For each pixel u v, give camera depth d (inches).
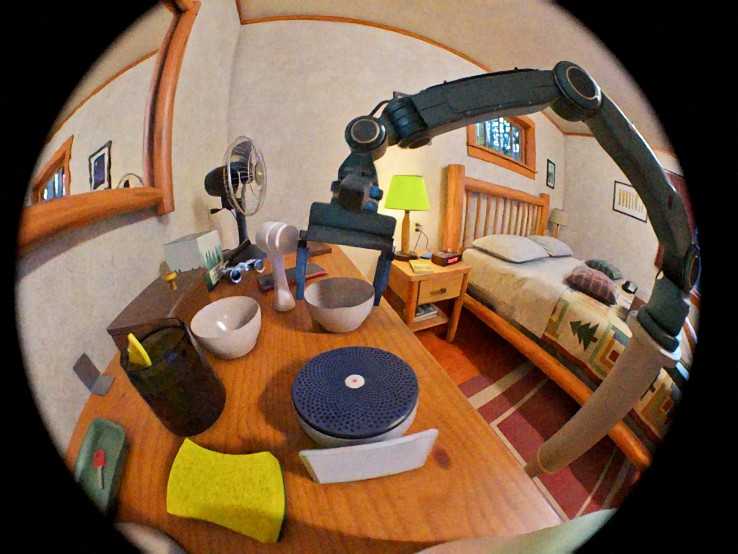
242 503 2.59
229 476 3.20
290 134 38.80
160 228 15.12
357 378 6.51
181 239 14.16
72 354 3.15
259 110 33.76
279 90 32.73
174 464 2.84
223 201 21.06
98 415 2.93
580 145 52.73
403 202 43.43
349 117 40.55
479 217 58.53
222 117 28.73
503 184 61.21
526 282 37.72
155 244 14.32
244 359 8.88
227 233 38.44
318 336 10.75
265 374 8.15
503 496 2.84
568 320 27.10
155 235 14.26
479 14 13.70
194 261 14.16
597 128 3.26
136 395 5.20
